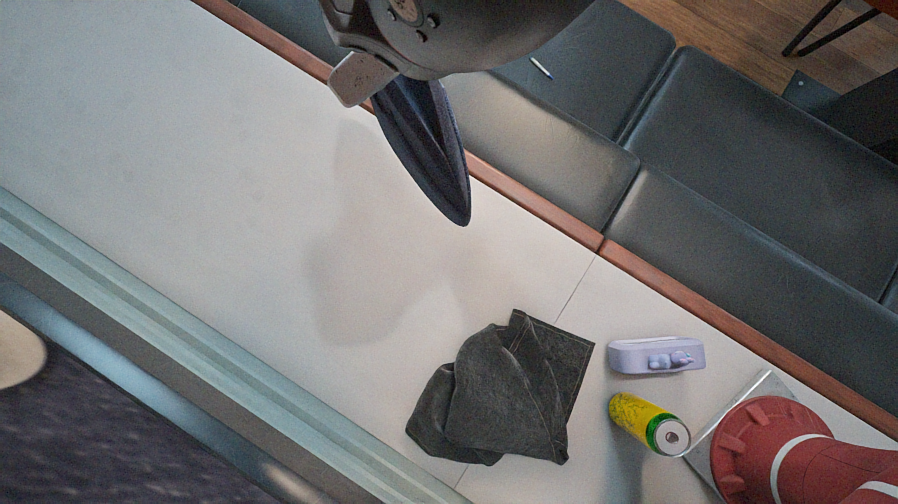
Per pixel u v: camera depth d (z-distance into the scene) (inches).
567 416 27.85
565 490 27.59
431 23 6.11
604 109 47.00
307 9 32.66
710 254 30.96
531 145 31.71
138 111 29.97
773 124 46.84
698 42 67.11
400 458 27.24
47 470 8.78
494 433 25.93
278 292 28.77
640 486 27.63
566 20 6.07
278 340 28.47
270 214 29.29
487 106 32.06
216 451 12.26
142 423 11.74
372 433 27.91
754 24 67.42
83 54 30.36
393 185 29.50
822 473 21.35
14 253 14.77
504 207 29.37
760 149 46.50
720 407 28.12
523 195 29.34
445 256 29.04
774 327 30.46
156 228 29.17
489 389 26.39
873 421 27.96
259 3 32.70
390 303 28.72
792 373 28.28
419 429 27.22
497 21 5.67
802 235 45.65
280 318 28.61
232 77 30.22
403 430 27.93
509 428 25.99
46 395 10.62
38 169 29.55
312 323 28.58
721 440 26.79
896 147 51.83
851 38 67.24
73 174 29.52
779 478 23.36
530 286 28.86
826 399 28.19
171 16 30.65
